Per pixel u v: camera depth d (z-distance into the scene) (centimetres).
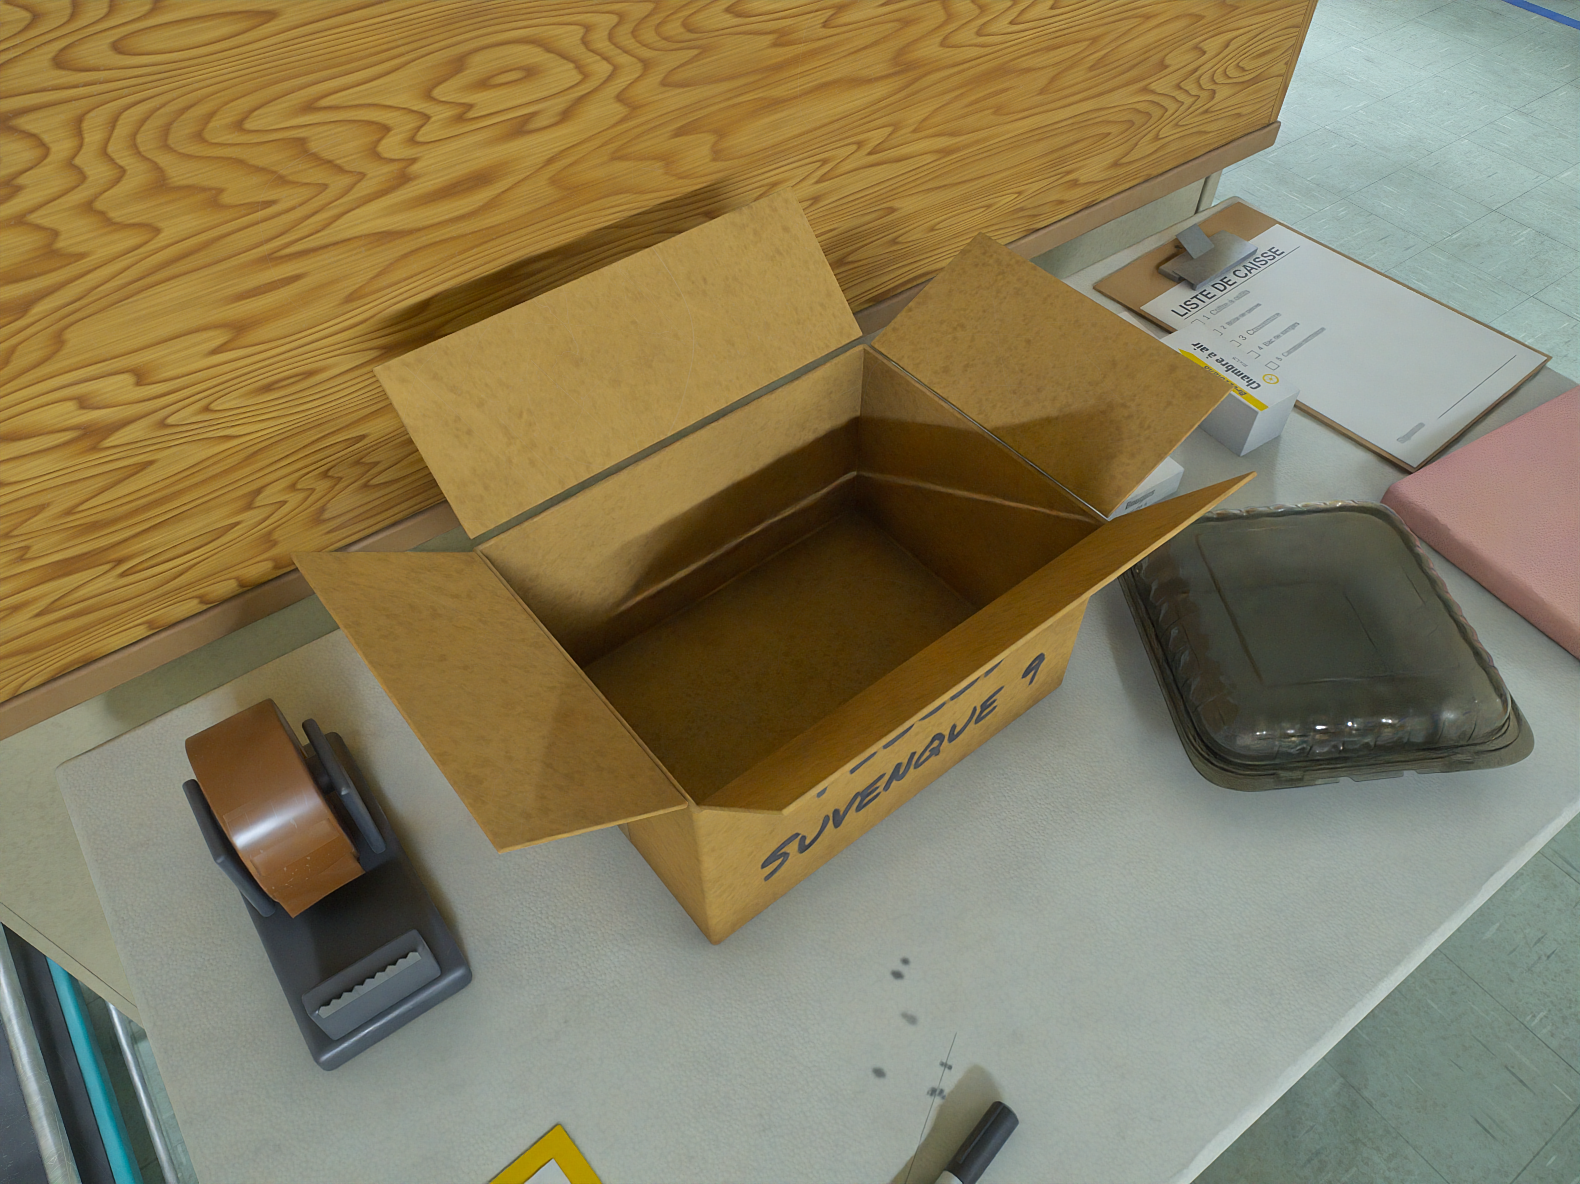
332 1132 58.9
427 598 57.1
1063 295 71.0
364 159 67.5
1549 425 89.7
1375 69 290.1
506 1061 61.2
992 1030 62.1
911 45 87.3
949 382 71.6
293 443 77.1
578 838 69.7
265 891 59.0
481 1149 58.4
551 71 71.0
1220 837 69.5
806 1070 60.8
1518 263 235.1
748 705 75.2
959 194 101.8
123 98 58.1
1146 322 102.6
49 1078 118.9
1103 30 99.3
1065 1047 61.5
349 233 69.9
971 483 73.1
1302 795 71.4
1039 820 70.3
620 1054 61.4
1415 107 277.4
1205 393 65.3
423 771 72.8
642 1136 58.7
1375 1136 127.2
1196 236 108.0
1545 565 80.3
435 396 62.6
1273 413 89.1
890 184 95.7
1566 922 143.3
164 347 67.6
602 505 68.0
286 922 64.0
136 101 58.5
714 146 82.2
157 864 68.7
